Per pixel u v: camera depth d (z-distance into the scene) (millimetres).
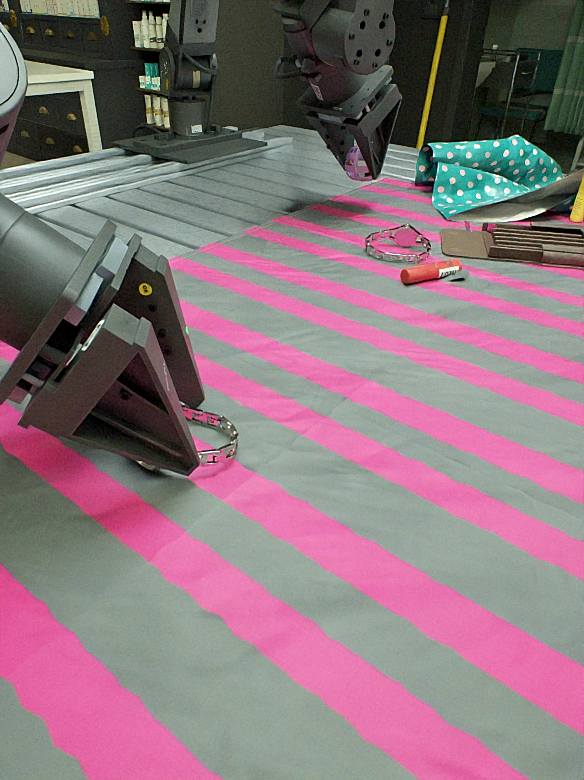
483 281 562
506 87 3639
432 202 780
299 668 235
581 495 322
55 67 2465
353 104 624
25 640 242
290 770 204
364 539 292
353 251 628
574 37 3608
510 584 272
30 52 4097
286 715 220
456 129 2887
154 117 3953
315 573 274
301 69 599
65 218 699
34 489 316
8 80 198
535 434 367
